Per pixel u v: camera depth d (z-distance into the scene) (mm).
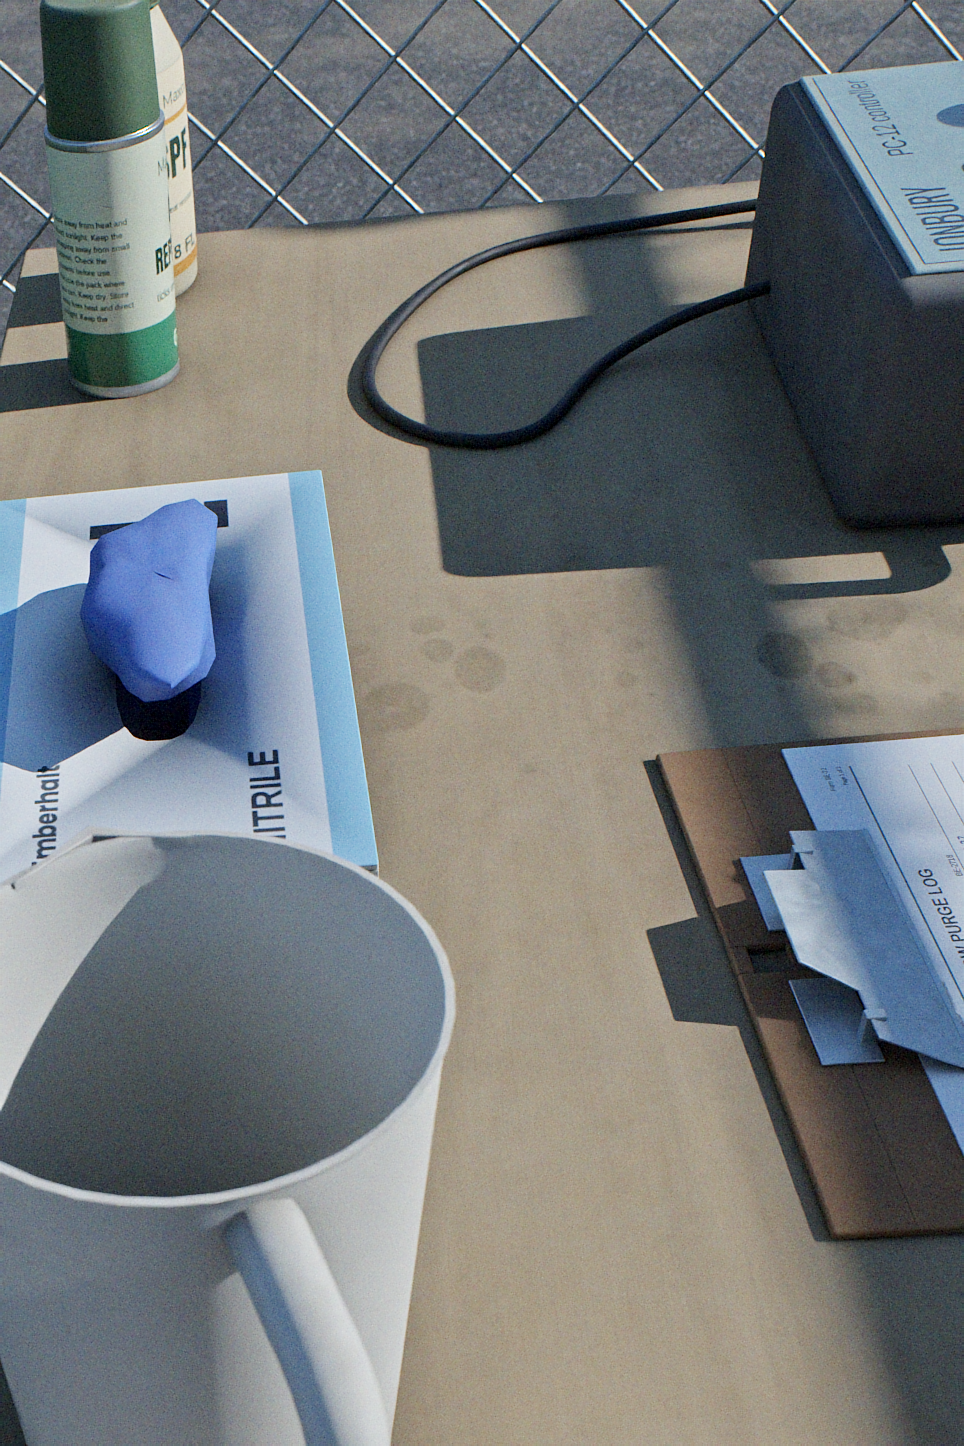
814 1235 507
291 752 569
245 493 686
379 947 402
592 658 713
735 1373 480
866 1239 504
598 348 895
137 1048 457
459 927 615
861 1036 548
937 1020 548
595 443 830
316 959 423
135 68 825
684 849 627
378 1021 415
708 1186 524
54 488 867
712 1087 550
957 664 680
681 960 590
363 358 920
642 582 746
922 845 607
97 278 884
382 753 688
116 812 559
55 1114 459
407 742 691
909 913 585
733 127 1146
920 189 731
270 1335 332
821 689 680
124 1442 411
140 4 812
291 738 574
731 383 852
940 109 784
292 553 652
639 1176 530
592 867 627
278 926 424
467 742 686
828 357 759
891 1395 469
